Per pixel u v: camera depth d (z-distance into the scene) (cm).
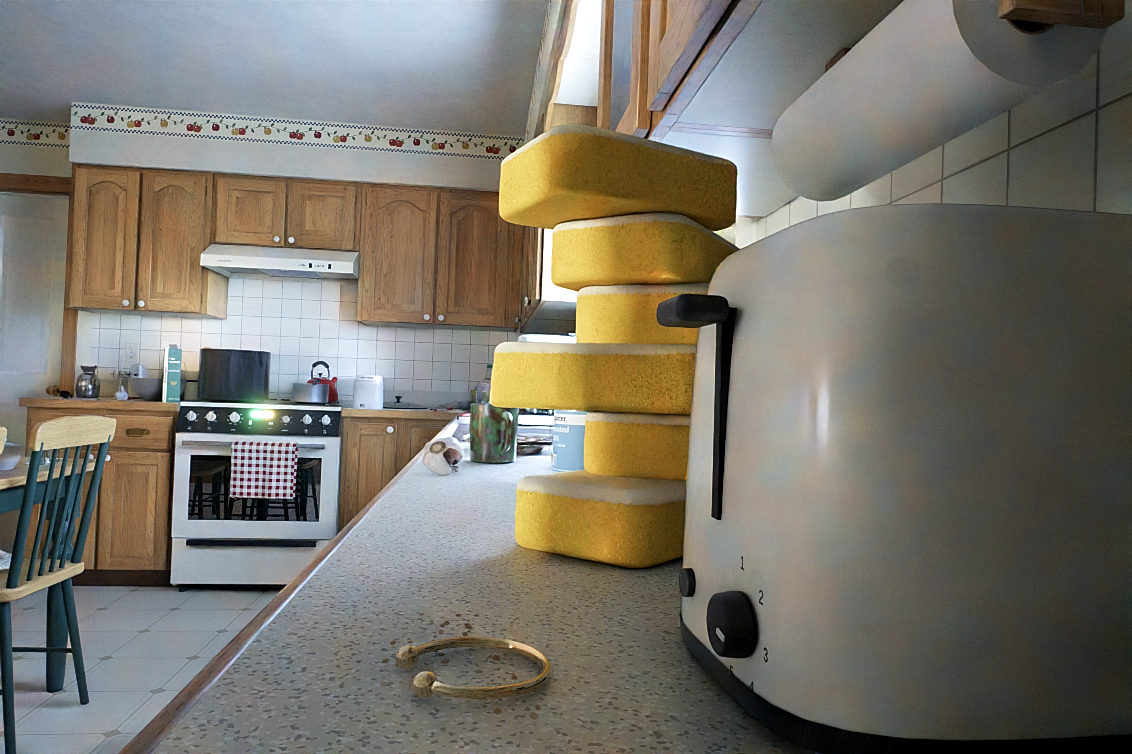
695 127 94.6
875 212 25.1
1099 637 24.0
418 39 300.3
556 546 55.2
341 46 309.0
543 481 56.8
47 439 203.6
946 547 23.6
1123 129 60.9
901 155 58.3
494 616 39.9
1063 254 24.5
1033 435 23.9
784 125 69.2
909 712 23.4
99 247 384.2
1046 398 24.0
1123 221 25.3
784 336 26.4
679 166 59.1
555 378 58.8
